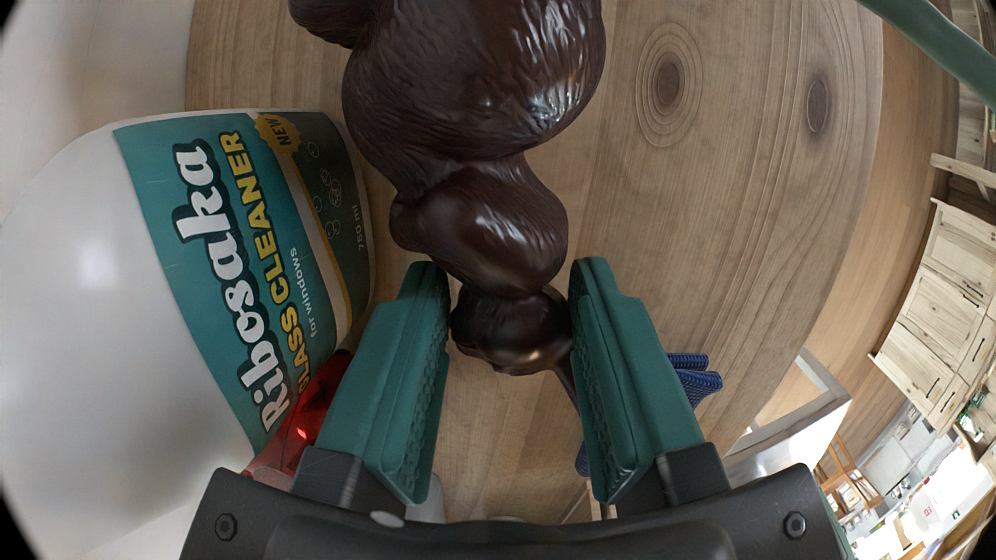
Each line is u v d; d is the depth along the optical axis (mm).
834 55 82
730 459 323
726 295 141
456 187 65
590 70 56
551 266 75
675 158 118
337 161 106
